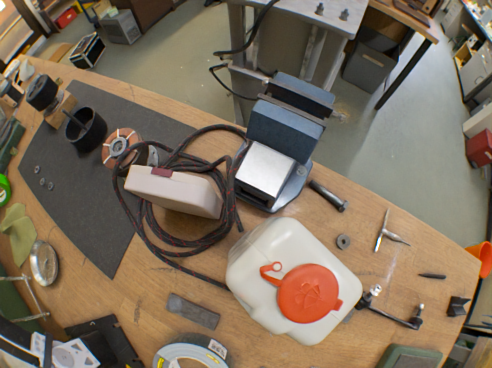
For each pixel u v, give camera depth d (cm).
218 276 33.0
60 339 26.7
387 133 130.5
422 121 135.0
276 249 17.3
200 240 33.7
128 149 28.7
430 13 66.7
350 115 133.7
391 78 146.7
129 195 36.3
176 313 29.9
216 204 30.1
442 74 156.4
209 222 35.4
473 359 18.0
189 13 171.5
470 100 138.1
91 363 20.5
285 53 67.5
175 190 21.8
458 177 121.8
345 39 48.5
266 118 26.7
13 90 40.7
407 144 128.5
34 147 40.0
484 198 116.3
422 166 123.9
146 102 42.5
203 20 165.9
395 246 33.8
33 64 53.7
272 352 29.0
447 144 129.9
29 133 41.9
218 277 32.9
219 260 33.7
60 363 14.4
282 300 15.1
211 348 26.0
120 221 35.0
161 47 155.0
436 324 28.2
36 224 34.4
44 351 13.6
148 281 32.4
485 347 17.2
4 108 47.2
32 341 13.5
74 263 32.5
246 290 16.4
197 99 136.7
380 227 34.6
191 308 30.2
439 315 28.7
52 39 189.0
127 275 32.5
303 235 17.9
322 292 15.4
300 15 46.4
